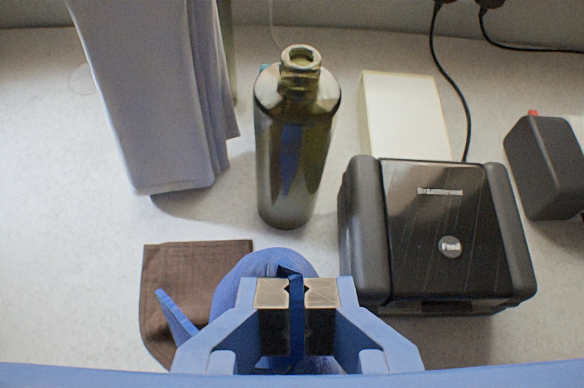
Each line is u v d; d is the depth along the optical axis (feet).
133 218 1.482
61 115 1.709
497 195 1.266
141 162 1.385
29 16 1.979
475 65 2.053
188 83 1.251
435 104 1.668
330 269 1.433
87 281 1.345
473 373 0.230
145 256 1.405
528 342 1.327
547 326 1.359
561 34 2.156
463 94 1.931
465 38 2.209
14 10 1.938
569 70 2.111
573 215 1.504
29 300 1.291
